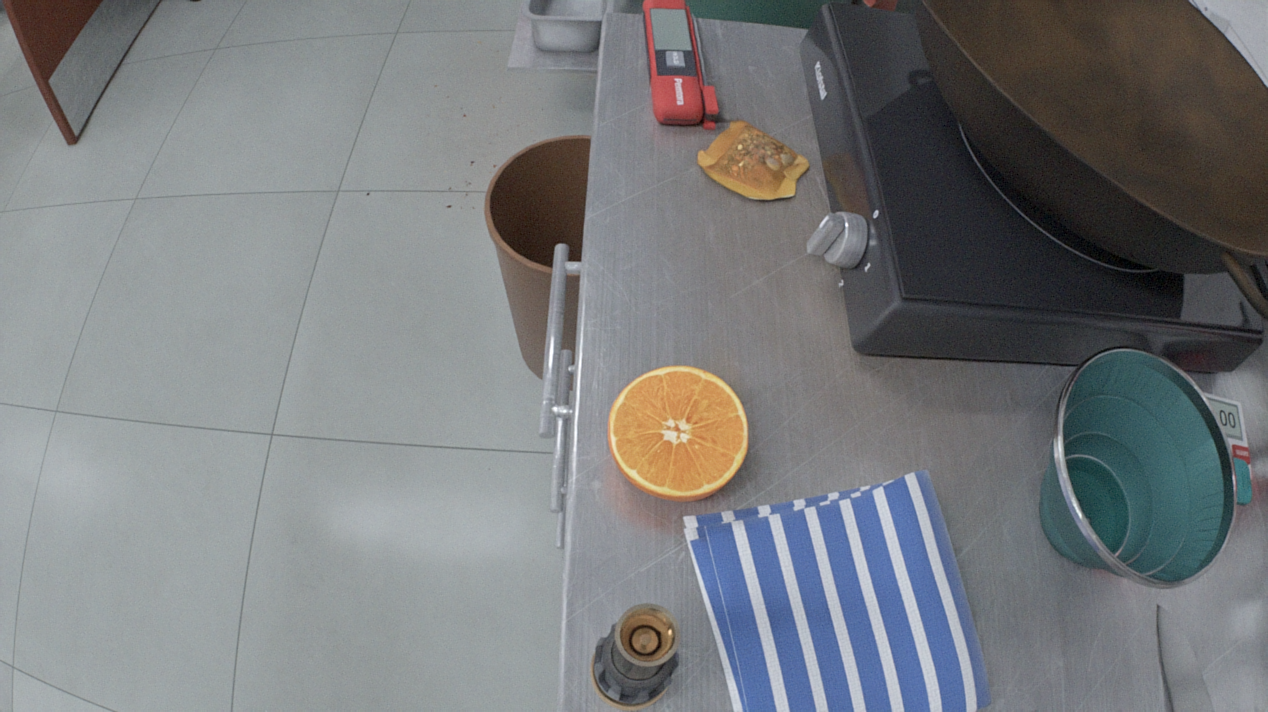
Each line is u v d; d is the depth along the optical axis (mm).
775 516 393
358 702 1102
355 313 1465
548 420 545
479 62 1859
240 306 1455
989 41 495
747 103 558
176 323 1424
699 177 516
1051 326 409
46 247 1505
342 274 1509
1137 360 371
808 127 550
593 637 363
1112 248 366
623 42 587
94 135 1706
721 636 362
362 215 1588
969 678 345
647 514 397
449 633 1177
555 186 1267
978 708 339
